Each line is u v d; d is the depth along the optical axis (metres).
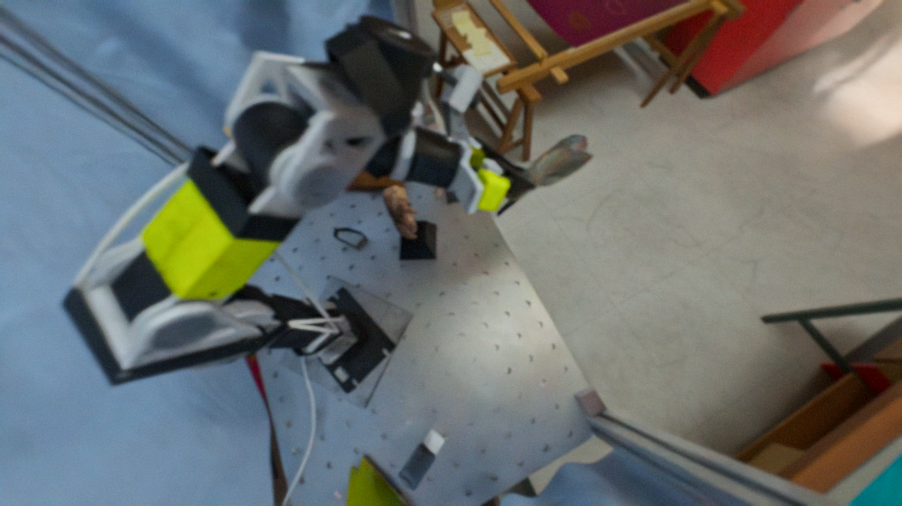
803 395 1.316
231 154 0.211
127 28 0.460
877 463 0.572
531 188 0.322
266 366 0.598
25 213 0.356
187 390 0.451
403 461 0.541
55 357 0.329
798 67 1.968
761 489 0.247
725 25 1.593
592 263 1.532
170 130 0.606
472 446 0.547
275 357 0.604
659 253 1.546
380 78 0.197
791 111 1.846
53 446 0.290
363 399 0.559
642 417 1.295
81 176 0.454
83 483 0.295
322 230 0.698
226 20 0.508
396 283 0.652
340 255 0.676
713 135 1.792
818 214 1.609
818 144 1.761
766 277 1.496
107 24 0.451
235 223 0.192
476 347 0.605
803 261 1.522
